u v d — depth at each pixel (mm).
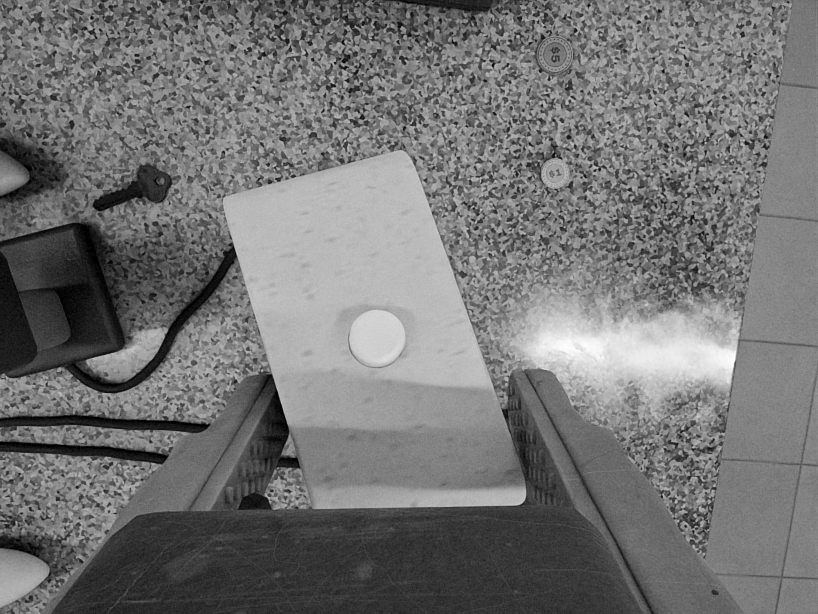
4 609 425
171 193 401
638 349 439
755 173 430
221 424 122
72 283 387
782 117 1365
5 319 288
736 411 1442
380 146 408
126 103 392
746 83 422
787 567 1502
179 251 406
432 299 132
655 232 430
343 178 136
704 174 427
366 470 123
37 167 392
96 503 422
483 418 128
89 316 391
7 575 387
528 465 129
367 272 131
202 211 404
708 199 430
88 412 414
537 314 430
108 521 424
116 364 411
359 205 134
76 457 417
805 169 1383
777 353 1432
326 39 397
